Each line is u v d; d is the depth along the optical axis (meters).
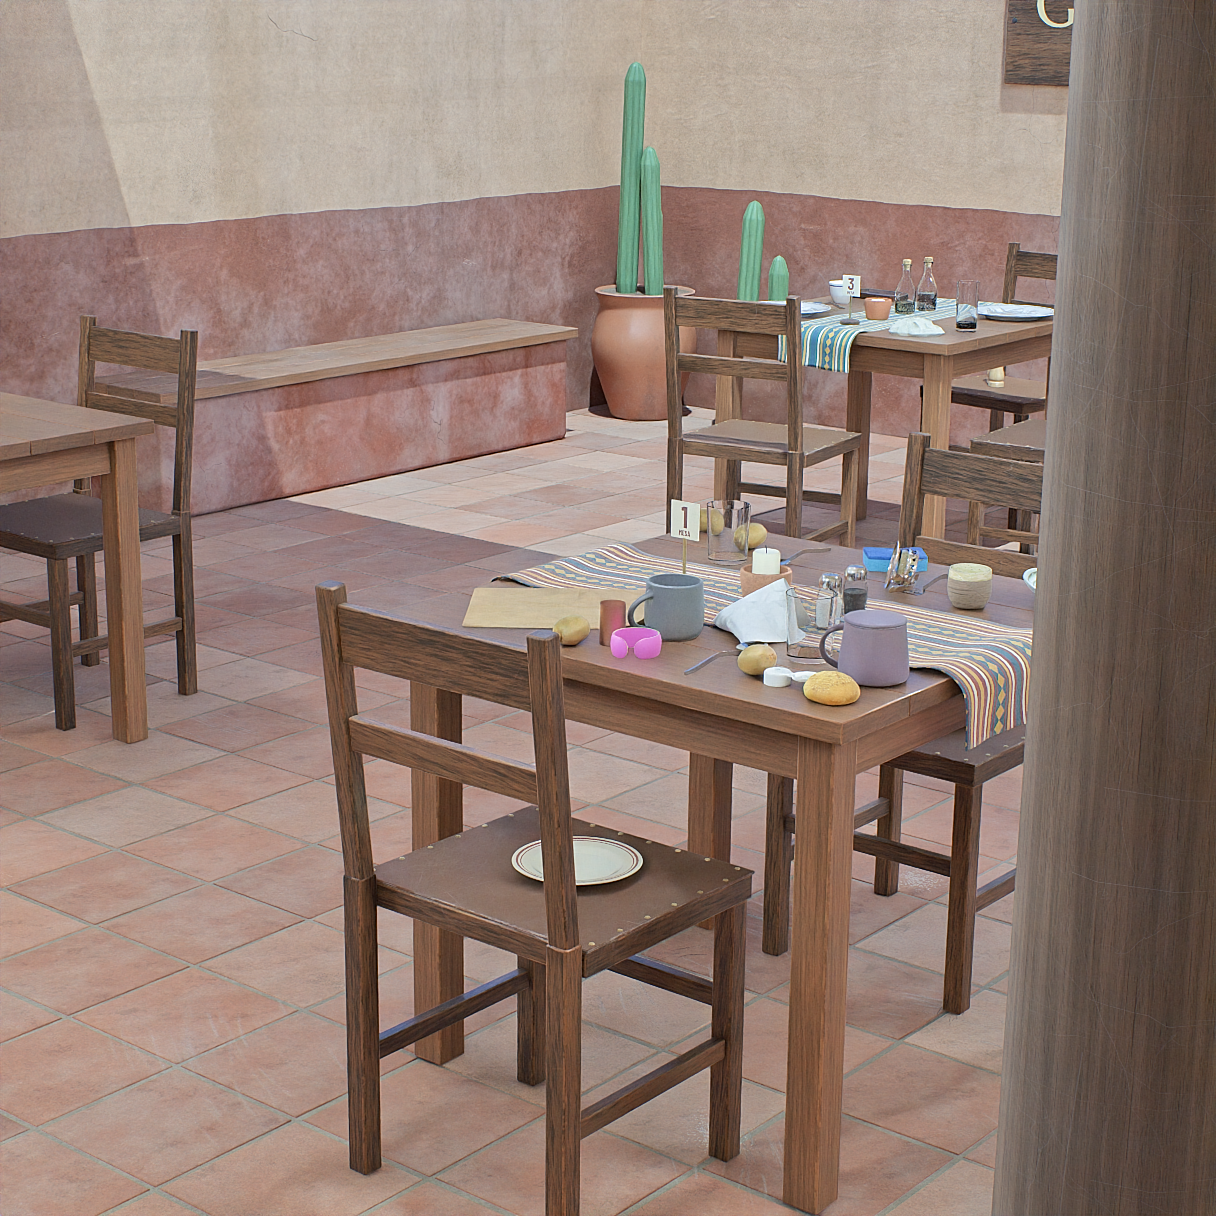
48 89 7.260
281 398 7.734
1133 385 0.975
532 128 9.085
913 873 4.516
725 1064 3.337
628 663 3.257
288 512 7.627
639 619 3.482
